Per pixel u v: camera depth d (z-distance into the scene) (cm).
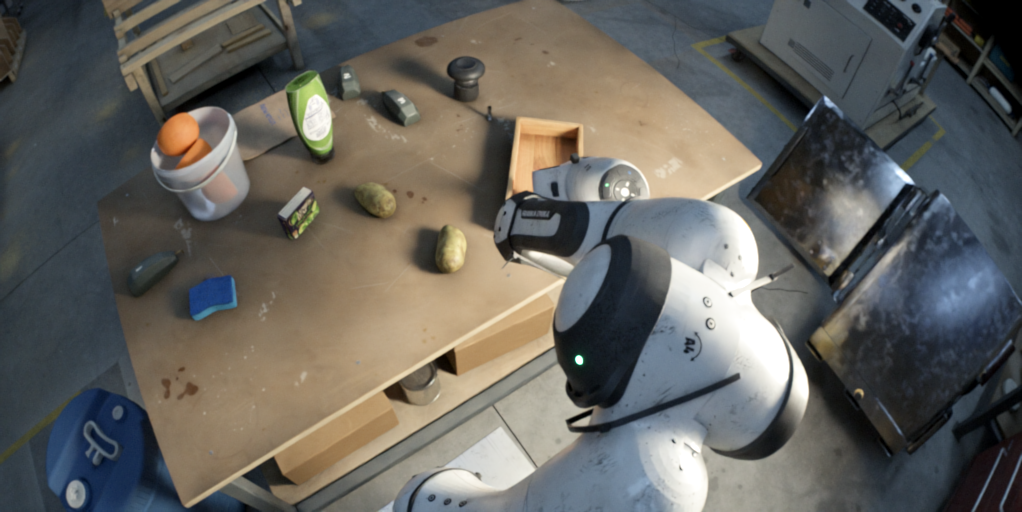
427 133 124.4
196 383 99.2
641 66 137.1
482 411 163.9
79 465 109.1
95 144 244.0
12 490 164.4
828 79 221.0
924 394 132.3
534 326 158.8
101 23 316.4
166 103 226.5
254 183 119.4
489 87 131.6
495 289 106.9
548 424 179.2
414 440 156.7
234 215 115.6
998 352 109.2
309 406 97.5
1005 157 261.8
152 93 209.6
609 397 36.0
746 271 41.2
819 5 194.6
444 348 102.7
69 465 108.1
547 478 40.0
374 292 106.8
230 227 114.3
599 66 136.3
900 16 159.6
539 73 134.3
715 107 244.2
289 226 107.9
